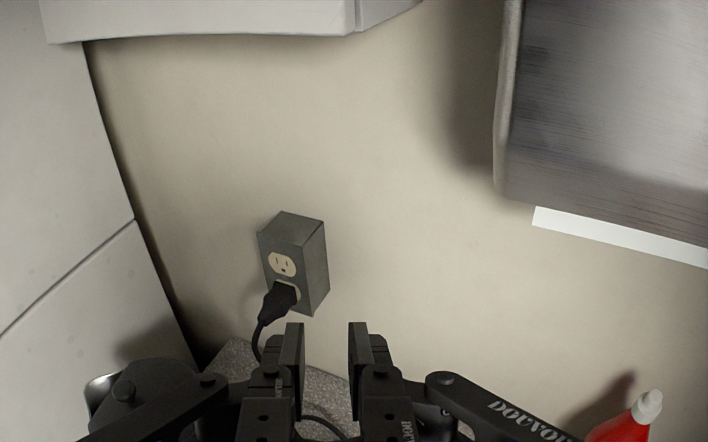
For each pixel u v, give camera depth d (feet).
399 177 1.352
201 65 1.445
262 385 0.408
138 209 2.142
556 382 1.532
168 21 0.860
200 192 1.830
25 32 1.165
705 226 0.648
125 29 0.925
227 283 2.132
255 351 1.562
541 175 0.743
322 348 2.078
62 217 1.513
